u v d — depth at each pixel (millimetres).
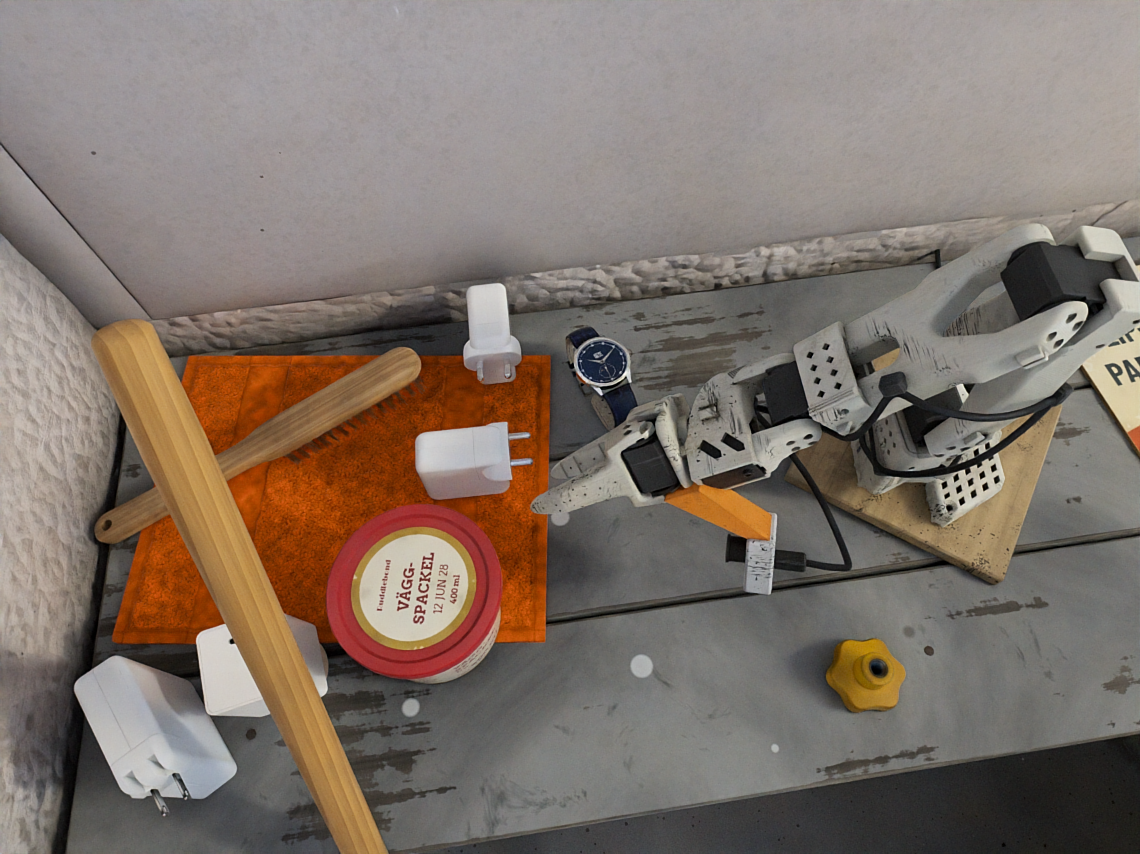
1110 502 574
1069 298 346
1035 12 475
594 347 574
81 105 438
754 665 523
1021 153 586
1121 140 589
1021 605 540
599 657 526
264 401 618
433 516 481
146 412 257
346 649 443
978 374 369
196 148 474
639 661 525
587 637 533
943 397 455
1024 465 575
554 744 501
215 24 408
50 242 523
